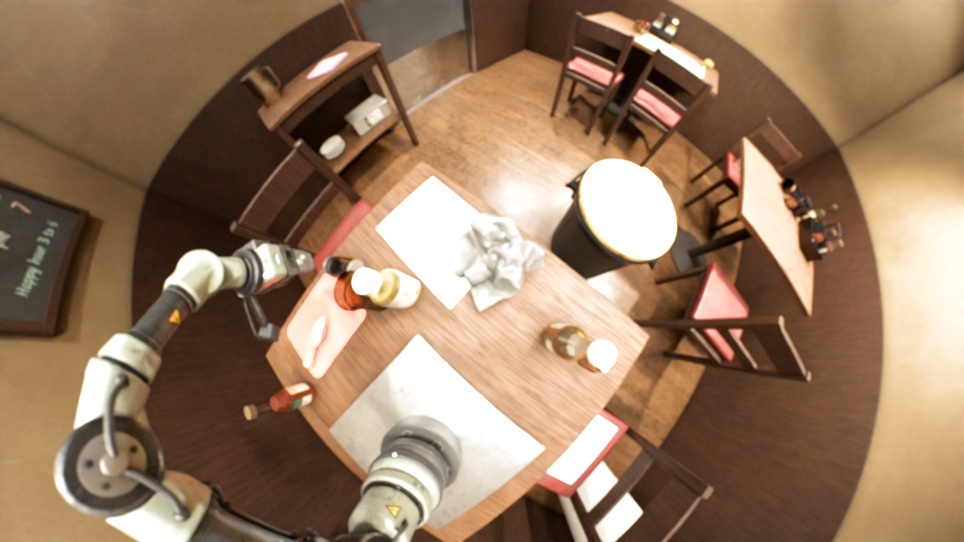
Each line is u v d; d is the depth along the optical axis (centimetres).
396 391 38.9
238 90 46.7
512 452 35.8
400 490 20.1
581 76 109.8
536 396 40.0
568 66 108.1
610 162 74.9
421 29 102.2
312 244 129.4
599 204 70.2
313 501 29.8
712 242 99.7
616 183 72.5
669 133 98.1
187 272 9.5
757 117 83.4
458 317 44.0
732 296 70.2
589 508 56.1
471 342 42.8
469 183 137.4
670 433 94.8
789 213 51.9
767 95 65.1
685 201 135.7
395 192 51.4
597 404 39.1
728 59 70.5
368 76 102.8
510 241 40.5
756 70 59.5
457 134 149.0
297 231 64.0
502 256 39.7
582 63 109.6
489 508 33.1
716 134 125.4
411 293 39.3
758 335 40.3
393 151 146.6
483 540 49.1
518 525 64.8
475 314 44.2
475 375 41.2
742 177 56.7
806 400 32.3
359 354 42.0
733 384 76.8
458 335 43.2
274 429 38.8
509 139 147.0
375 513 14.9
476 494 33.1
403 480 21.1
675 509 25.1
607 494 44.9
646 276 121.6
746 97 80.4
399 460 24.5
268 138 77.6
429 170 52.8
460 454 33.8
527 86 165.5
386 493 18.4
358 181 140.8
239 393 36.7
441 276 46.0
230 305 54.9
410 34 100.4
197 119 36.9
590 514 42.5
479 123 151.8
